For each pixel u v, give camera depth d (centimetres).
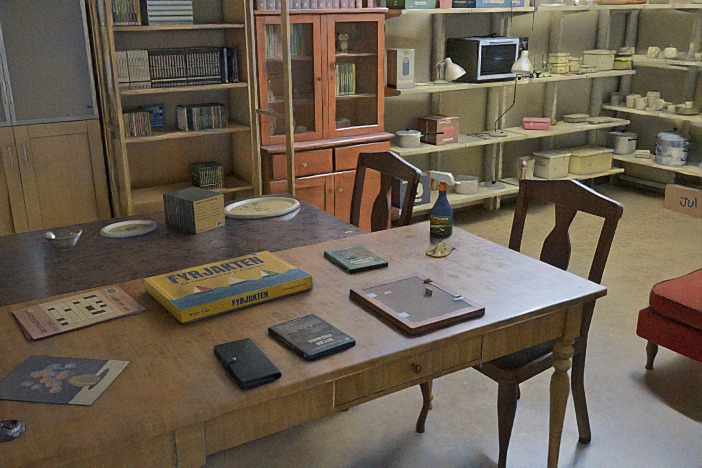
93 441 134.2
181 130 390.4
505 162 553.4
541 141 566.8
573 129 527.8
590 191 237.1
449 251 231.8
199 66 380.5
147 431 138.6
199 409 144.3
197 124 389.1
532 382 300.2
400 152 451.2
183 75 377.3
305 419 165.6
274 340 173.3
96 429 138.0
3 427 136.1
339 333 173.4
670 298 290.7
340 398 169.5
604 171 562.3
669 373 306.6
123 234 253.1
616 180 620.4
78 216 362.1
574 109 577.3
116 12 351.5
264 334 176.4
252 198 302.8
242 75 396.4
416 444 259.1
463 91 513.0
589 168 553.3
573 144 587.8
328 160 422.1
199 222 256.5
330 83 419.1
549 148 560.7
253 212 279.3
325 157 420.4
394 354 167.0
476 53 461.9
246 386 151.8
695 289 297.0
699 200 520.0
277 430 162.3
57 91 341.3
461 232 252.5
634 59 545.8
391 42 470.5
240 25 381.0
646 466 246.1
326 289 203.6
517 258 226.5
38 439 135.1
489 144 532.5
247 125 402.5
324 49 411.1
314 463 249.0
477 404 284.3
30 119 338.5
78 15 337.2
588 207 237.6
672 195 539.6
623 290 393.9
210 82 385.9
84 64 344.3
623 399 287.0
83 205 361.9
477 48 460.6
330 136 428.7
